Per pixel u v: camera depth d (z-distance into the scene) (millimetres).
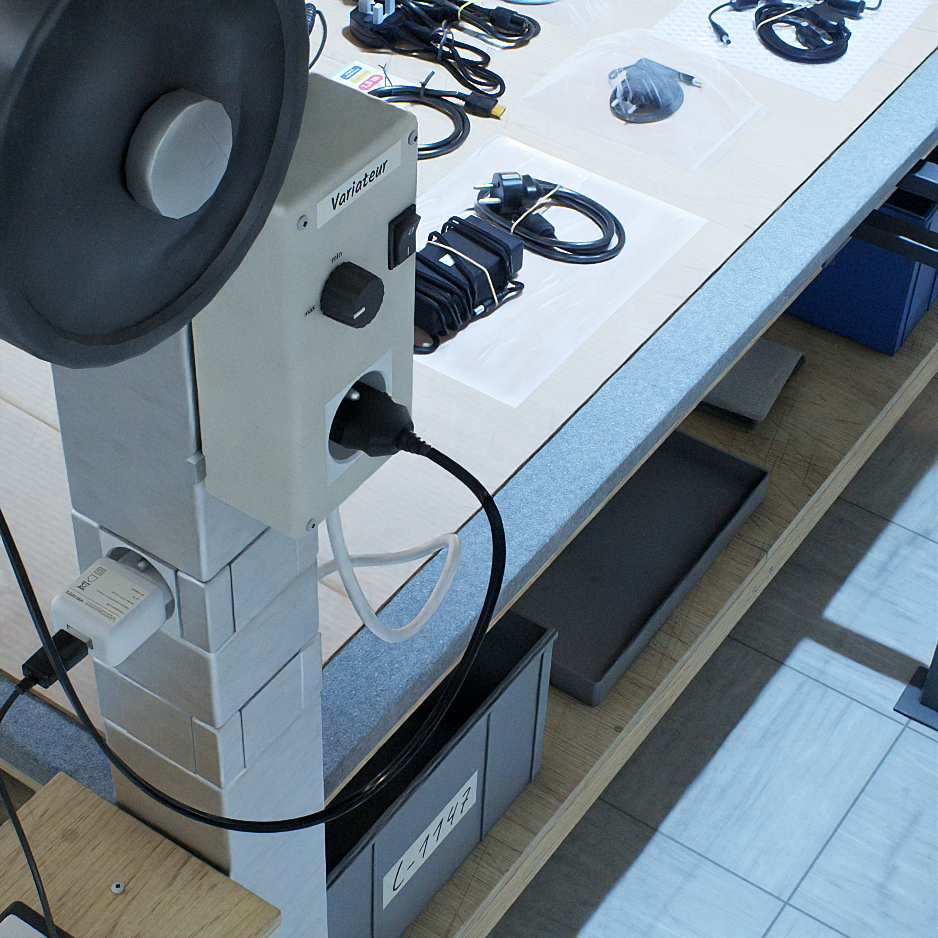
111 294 567
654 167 1774
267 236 679
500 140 1797
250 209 609
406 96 1832
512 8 1971
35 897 971
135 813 1011
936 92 1897
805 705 2286
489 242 1615
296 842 1041
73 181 527
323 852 1079
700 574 2192
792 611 2395
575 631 2132
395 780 1974
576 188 1746
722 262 1675
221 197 594
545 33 1938
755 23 1950
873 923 2069
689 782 2198
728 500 2291
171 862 989
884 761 2229
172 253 584
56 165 521
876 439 2461
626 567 2206
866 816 2172
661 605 2116
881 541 2489
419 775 1713
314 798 1037
